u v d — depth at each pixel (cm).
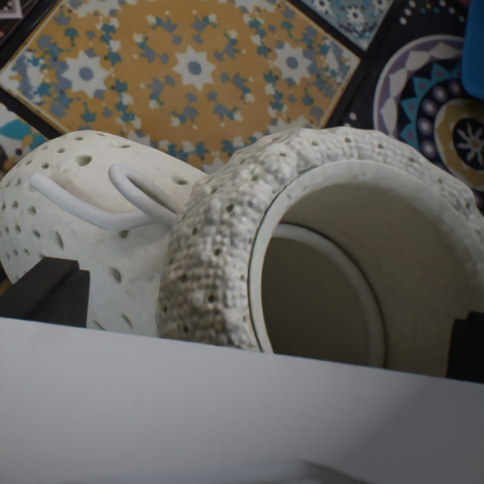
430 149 31.0
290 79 29.9
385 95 31.1
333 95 30.3
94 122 26.6
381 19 32.3
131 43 28.1
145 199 18.4
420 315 19.0
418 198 17.8
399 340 19.6
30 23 27.2
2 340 6.0
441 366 18.0
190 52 28.8
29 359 5.6
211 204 16.2
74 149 22.3
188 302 15.7
